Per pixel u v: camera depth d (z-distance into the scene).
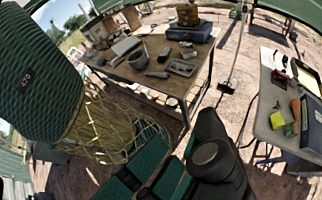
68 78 0.236
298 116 0.277
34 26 0.094
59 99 0.203
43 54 0.140
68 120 0.241
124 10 0.826
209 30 0.630
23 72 0.090
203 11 2.776
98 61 0.881
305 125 0.236
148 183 0.967
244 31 1.844
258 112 0.399
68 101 0.235
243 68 1.371
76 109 0.269
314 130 0.183
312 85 0.299
